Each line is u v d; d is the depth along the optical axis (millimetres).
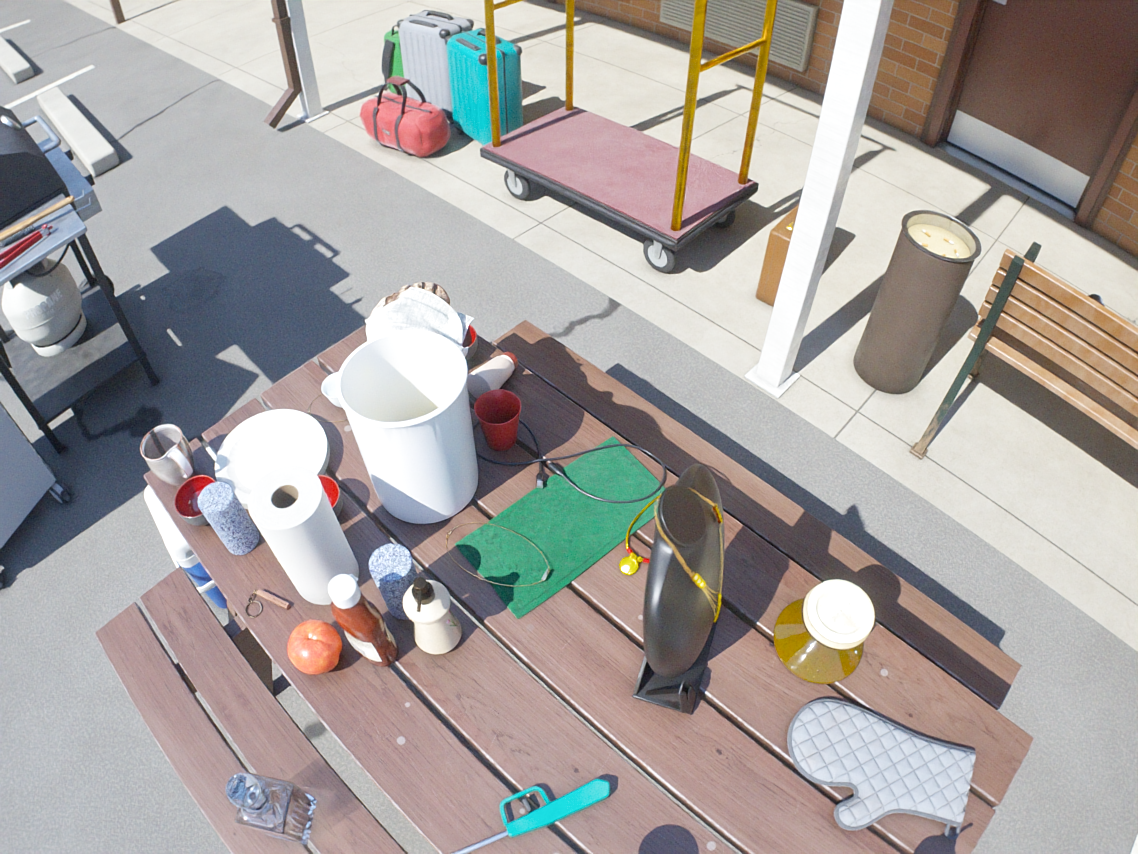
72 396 2174
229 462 1275
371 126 3335
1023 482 2174
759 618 1125
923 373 2479
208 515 1084
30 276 2102
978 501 2129
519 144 2969
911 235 2079
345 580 934
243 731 1260
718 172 2845
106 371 2248
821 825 915
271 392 1420
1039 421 2344
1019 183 3411
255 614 1114
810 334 2592
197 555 1179
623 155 2914
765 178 3271
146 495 1709
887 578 1488
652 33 4459
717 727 1014
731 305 2683
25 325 2138
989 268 2902
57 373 2245
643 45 4308
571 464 1309
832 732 977
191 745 1232
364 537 1212
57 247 1591
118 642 1356
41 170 1667
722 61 2175
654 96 3806
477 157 3355
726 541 1215
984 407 2381
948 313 2140
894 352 2275
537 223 2999
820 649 1052
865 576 1492
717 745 997
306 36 3335
